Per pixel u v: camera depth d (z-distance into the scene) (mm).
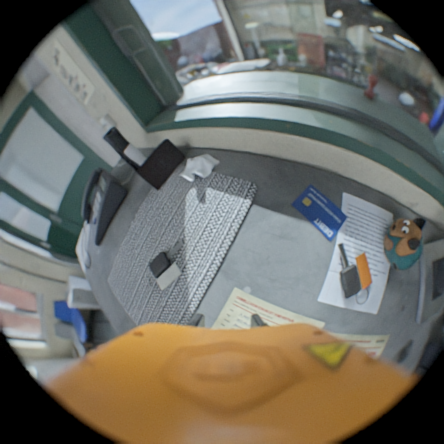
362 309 118
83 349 622
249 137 261
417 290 68
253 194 242
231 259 214
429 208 86
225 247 220
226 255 219
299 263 183
